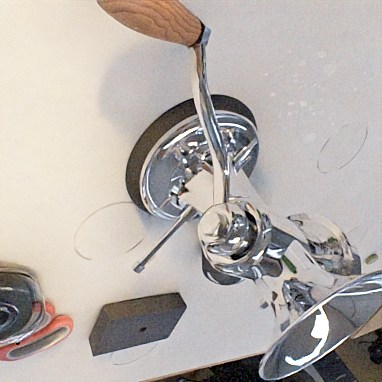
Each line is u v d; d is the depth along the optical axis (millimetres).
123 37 259
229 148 334
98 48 256
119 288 434
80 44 249
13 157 275
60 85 259
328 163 480
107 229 366
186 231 428
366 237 696
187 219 344
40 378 472
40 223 324
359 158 509
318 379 3325
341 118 434
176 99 311
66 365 482
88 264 385
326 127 432
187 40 250
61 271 372
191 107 314
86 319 441
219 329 639
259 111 365
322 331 287
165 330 499
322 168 481
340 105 419
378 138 500
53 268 365
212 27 286
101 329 437
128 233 384
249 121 341
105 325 431
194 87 258
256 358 3051
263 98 357
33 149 279
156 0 212
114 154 316
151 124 313
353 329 290
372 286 263
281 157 426
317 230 344
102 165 317
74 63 255
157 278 458
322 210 550
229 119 323
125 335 459
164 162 316
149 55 276
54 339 420
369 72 407
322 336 288
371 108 450
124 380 588
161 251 429
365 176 548
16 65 239
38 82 251
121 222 370
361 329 991
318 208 541
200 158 322
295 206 507
